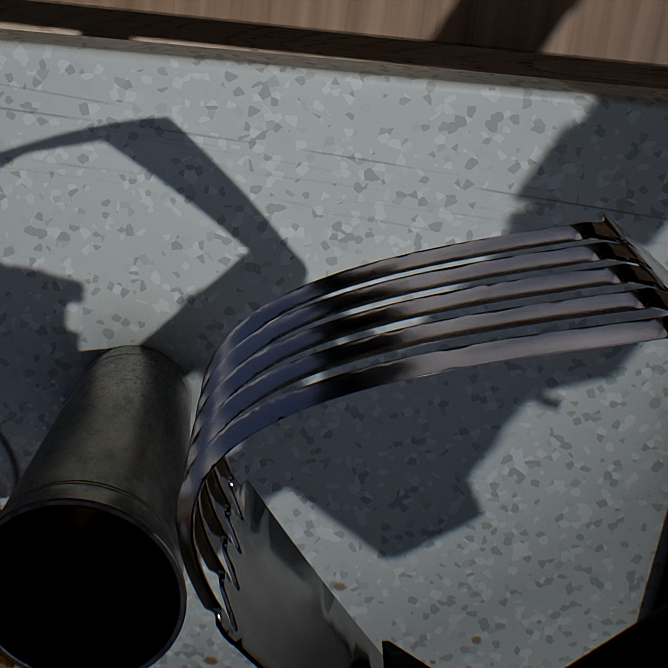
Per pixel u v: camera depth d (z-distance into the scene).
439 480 0.385
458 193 0.353
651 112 0.341
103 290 0.371
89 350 0.378
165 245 0.365
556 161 0.347
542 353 0.137
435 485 0.386
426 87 0.343
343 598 0.403
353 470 0.386
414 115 0.346
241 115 0.349
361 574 0.399
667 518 0.384
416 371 0.139
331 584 0.401
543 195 0.351
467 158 0.349
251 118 0.349
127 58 0.346
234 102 0.348
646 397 0.370
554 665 0.406
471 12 0.430
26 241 0.367
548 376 0.370
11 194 0.362
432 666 0.409
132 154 0.356
